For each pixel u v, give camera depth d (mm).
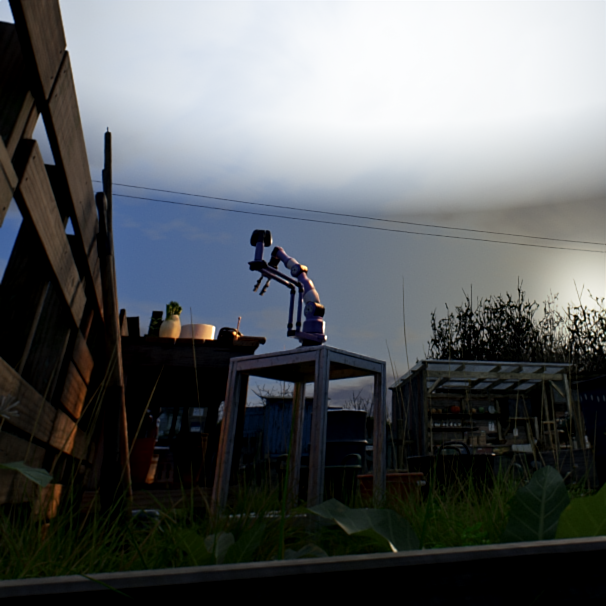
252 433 11531
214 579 262
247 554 1206
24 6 864
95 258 1951
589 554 311
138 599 251
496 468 4537
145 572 269
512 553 302
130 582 255
